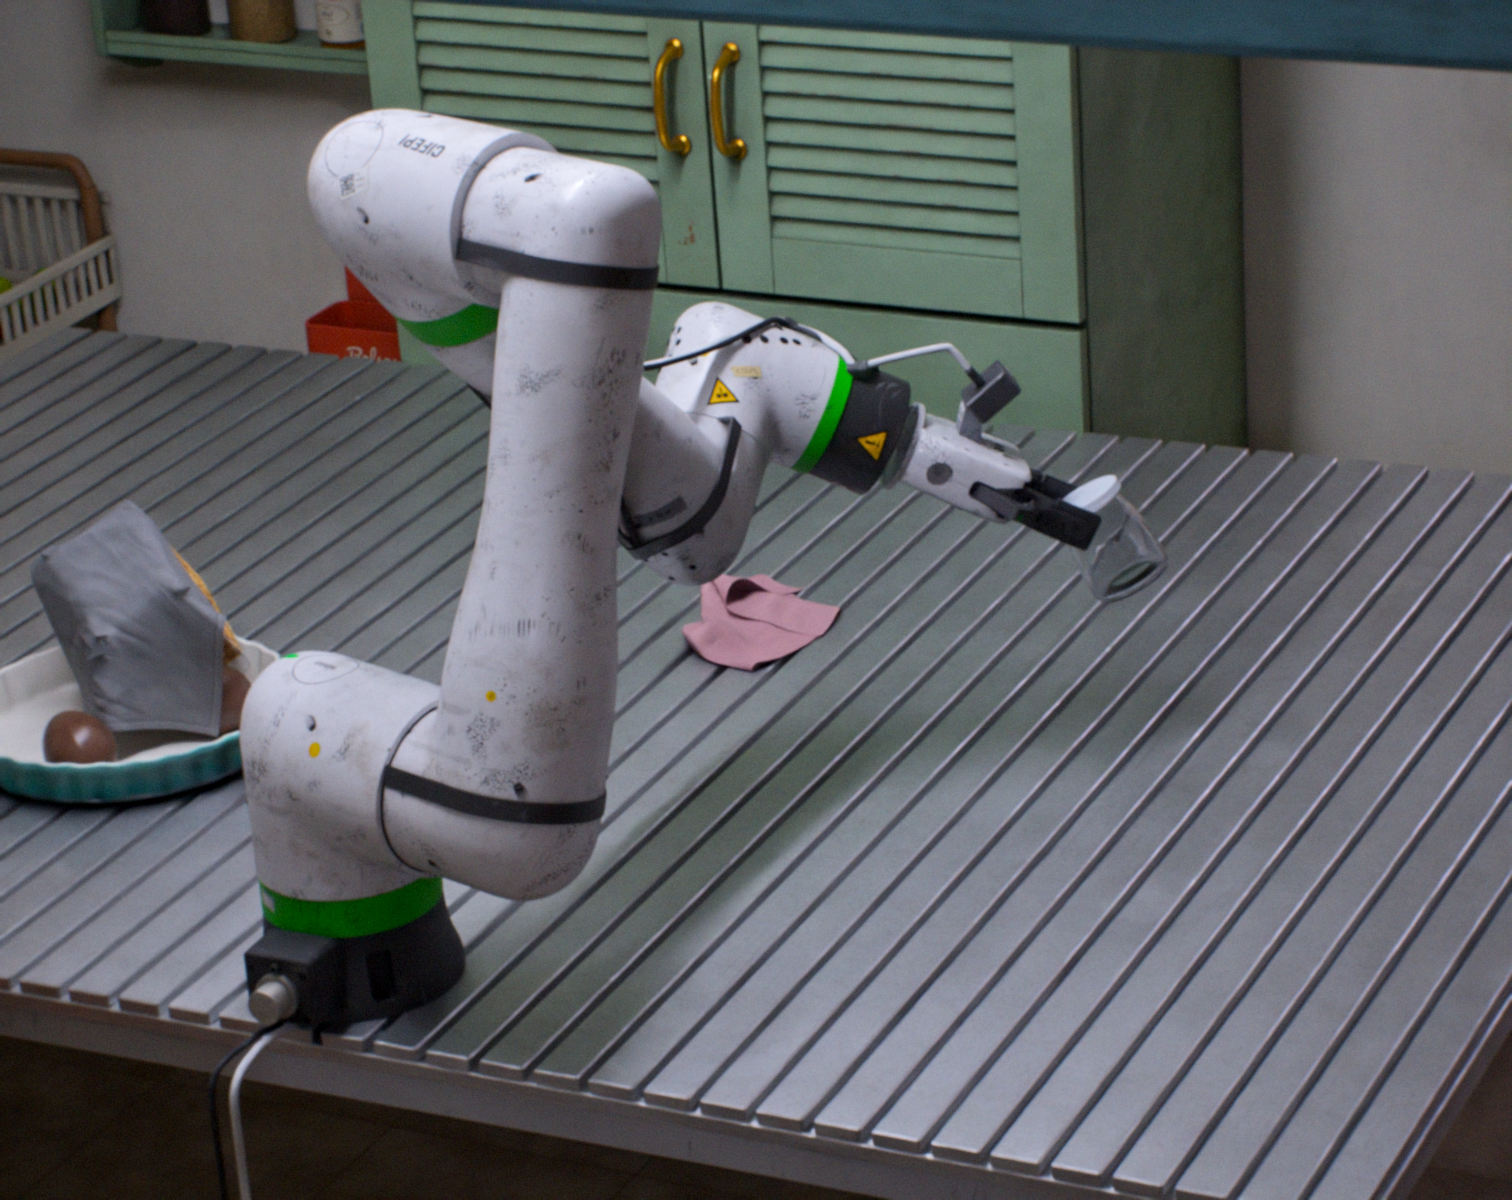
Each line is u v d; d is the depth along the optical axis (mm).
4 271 5294
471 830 2926
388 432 4238
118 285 5227
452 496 4063
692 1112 2965
